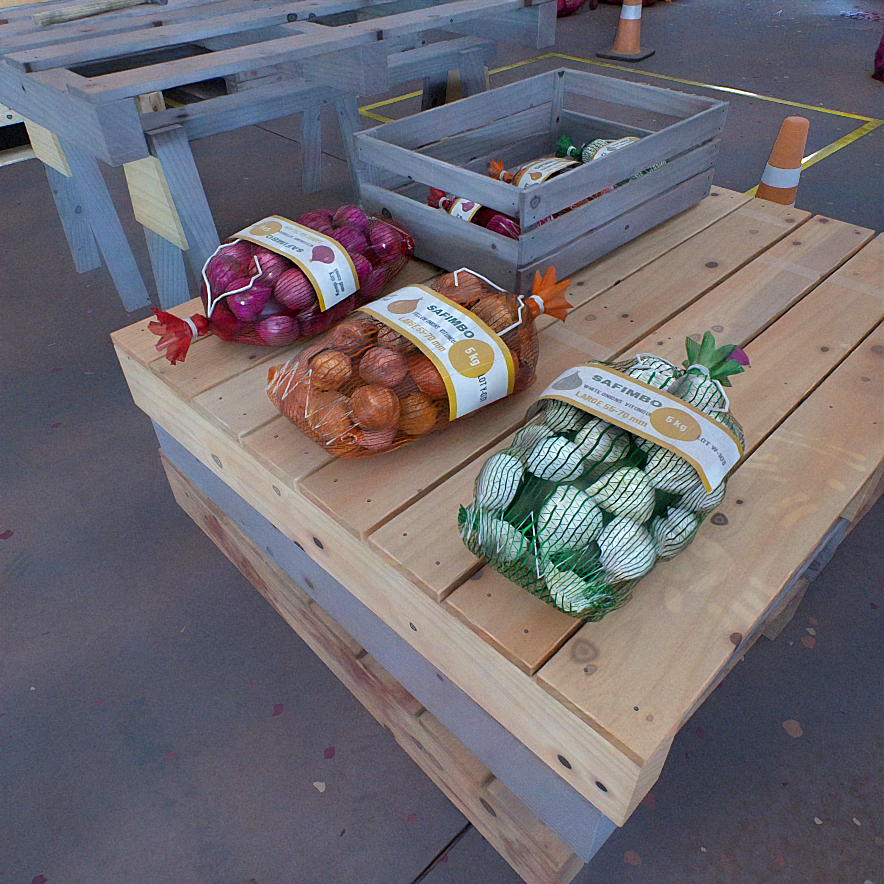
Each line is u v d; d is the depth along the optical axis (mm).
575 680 677
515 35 1867
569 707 669
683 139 1309
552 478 741
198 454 1126
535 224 1123
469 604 745
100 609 1276
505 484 718
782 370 1047
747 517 830
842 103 3409
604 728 643
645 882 932
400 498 865
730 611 732
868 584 1285
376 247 1166
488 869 947
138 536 1406
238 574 1330
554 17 1829
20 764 1066
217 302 1050
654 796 1014
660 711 652
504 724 789
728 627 718
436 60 1827
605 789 694
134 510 1460
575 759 708
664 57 4124
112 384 1793
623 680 676
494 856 959
